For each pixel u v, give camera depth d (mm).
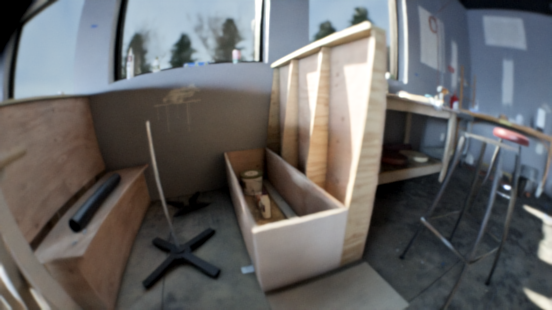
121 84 1096
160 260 949
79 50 728
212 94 1483
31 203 375
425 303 724
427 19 1928
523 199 1615
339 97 944
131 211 1105
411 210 1484
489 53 2189
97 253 604
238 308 747
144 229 1191
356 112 856
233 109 1607
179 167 1597
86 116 961
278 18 1397
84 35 687
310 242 827
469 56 2591
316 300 795
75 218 522
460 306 661
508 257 855
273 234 737
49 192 535
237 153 1744
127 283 752
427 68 2265
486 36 2062
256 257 766
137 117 1275
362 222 914
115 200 829
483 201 1599
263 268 783
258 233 709
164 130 1425
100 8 641
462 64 2570
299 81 1299
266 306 768
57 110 586
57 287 310
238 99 1589
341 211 830
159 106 1330
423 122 2610
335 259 941
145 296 713
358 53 742
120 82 1084
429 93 2454
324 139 1112
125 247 911
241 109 1634
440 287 790
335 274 932
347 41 767
